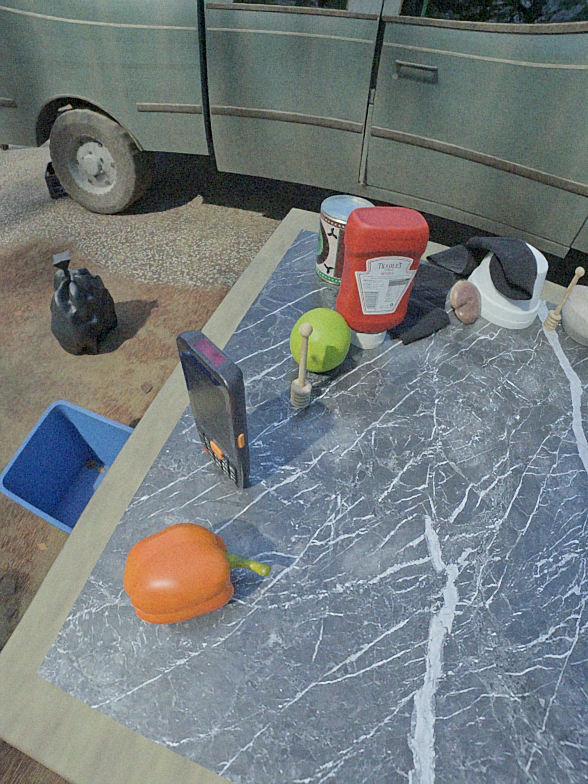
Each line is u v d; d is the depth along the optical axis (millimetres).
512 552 350
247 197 2818
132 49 1709
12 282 2238
